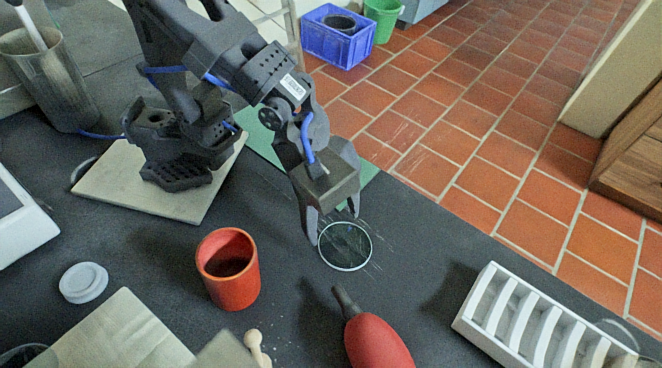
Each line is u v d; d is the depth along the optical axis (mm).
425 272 408
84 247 392
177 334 342
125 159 462
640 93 1723
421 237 438
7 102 484
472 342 359
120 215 422
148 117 415
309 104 330
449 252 428
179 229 417
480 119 1997
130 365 321
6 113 490
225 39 281
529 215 1577
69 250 388
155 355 328
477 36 2645
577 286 1369
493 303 376
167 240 406
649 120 1440
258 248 409
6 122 504
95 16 712
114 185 434
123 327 341
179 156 449
